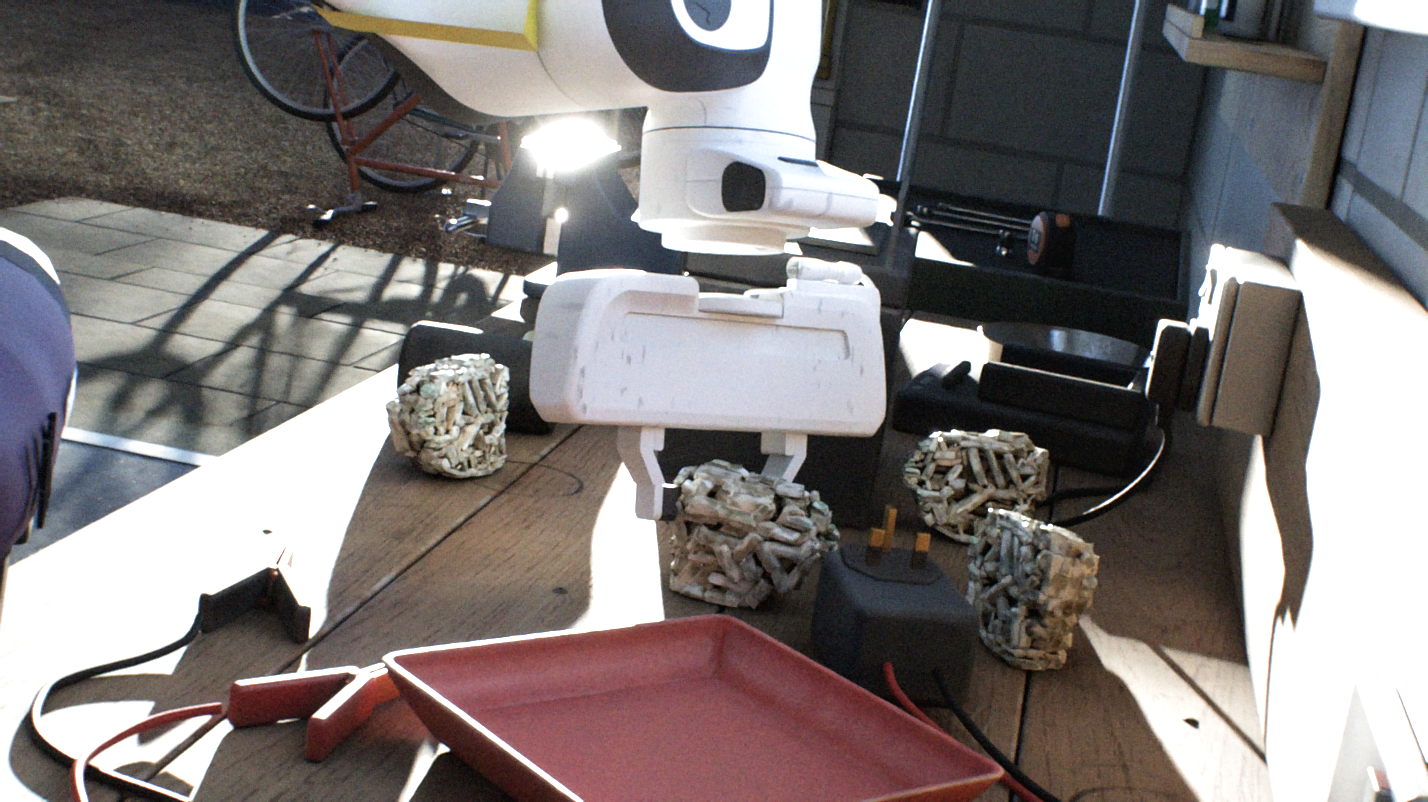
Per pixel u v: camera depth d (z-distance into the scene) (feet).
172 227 22.275
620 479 4.026
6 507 1.326
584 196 5.757
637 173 32.766
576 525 3.687
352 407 4.262
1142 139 12.263
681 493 3.376
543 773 2.367
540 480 3.937
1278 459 3.567
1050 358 4.991
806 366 3.437
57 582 3.029
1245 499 3.986
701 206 3.247
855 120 12.574
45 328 1.537
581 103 3.183
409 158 30.595
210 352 17.005
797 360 3.426
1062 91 12.297
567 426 4.367
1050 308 6.797
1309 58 4.868
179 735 2.571
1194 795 2.866
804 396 3.435
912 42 12.413
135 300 18.492
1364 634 2.396
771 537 3.301
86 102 31.486
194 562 3.200
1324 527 2.873
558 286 3.258
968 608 3.036
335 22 3.174
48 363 1.482
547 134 23.751
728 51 3.102
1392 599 2.262
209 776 2.473
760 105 3.276
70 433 14.086
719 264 3.833
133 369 16.098
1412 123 3.849
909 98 12.484
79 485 13.041
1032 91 12.332
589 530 3.669
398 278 21.327
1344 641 2.526
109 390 15.382
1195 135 12.149
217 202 24.358
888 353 3.832
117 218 22.316
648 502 3.311
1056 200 12.437
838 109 12.583
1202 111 11.865
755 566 3.322
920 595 3.063
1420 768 1.380
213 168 26.833
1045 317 6.807
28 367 1.411
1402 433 2.393
